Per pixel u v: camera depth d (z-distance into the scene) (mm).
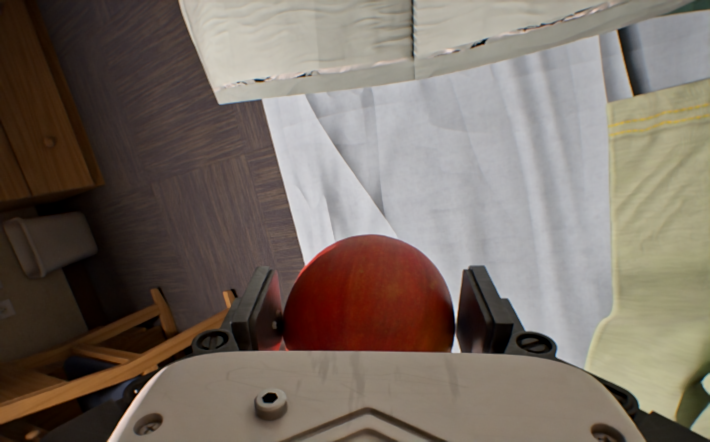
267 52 283
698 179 225
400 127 303
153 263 1748
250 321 134
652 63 220
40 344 1931
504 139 270
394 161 315
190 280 1651
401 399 83
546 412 80
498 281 306
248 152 1259
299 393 86
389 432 76
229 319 146
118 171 1646
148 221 1659
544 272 287
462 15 235
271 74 289
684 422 254
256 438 77
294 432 77
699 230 232
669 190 233
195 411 84
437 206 310
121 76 1438
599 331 277
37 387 1078
